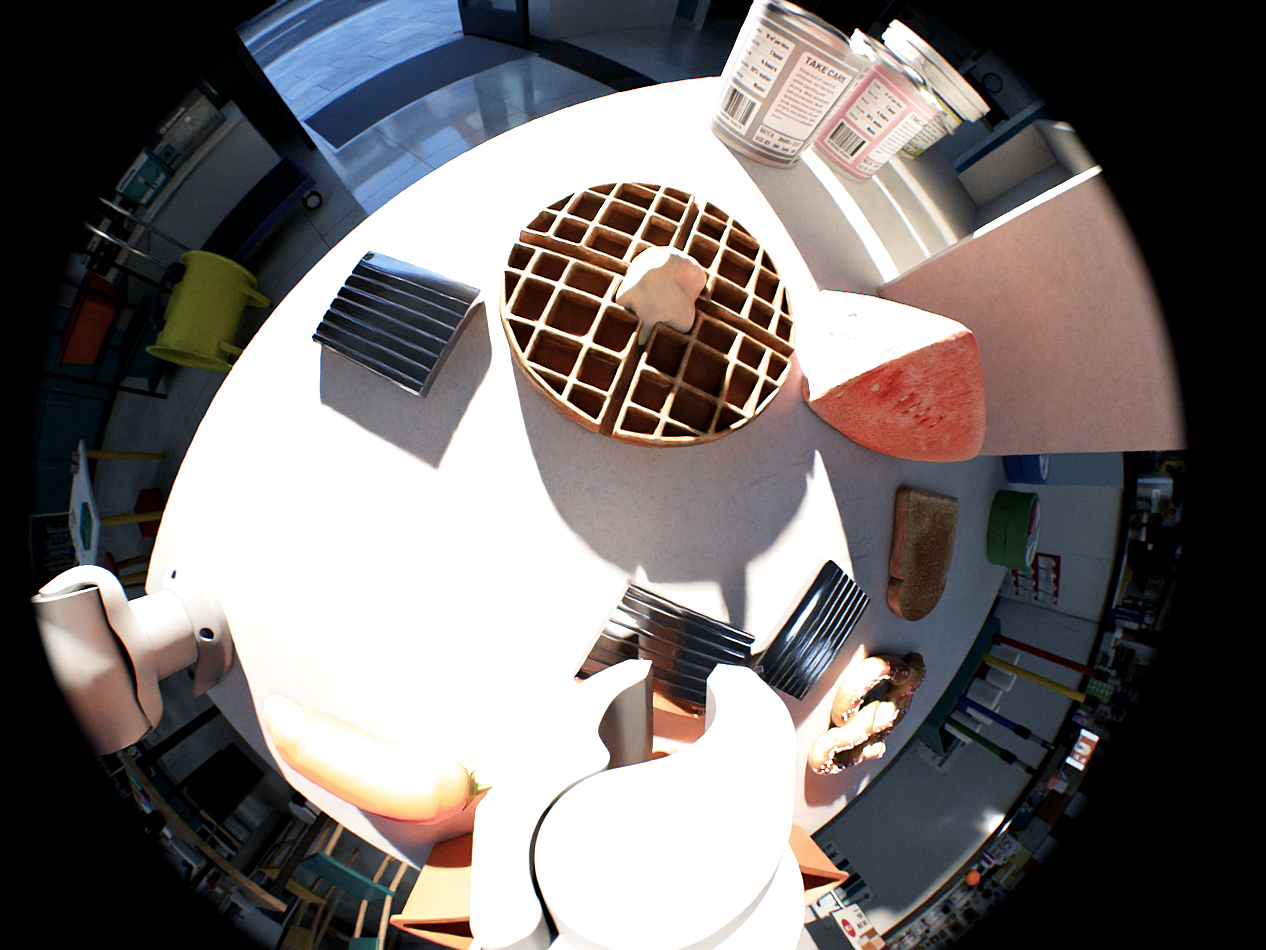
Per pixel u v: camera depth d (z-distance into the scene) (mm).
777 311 142
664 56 928
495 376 143
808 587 160
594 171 145
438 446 140
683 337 136
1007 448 138
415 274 127
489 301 141
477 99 819
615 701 87
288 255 750
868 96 87
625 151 147
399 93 747
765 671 155
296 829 725
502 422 144
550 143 141
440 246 136
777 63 76
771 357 145
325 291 127
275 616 126
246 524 123
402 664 138
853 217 172
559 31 779
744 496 159
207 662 99
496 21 641
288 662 127
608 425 139
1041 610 859
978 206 230
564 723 71
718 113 137
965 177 209
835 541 169
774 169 162
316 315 127
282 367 125
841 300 145
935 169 211
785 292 144
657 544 154
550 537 147
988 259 81
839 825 1036
